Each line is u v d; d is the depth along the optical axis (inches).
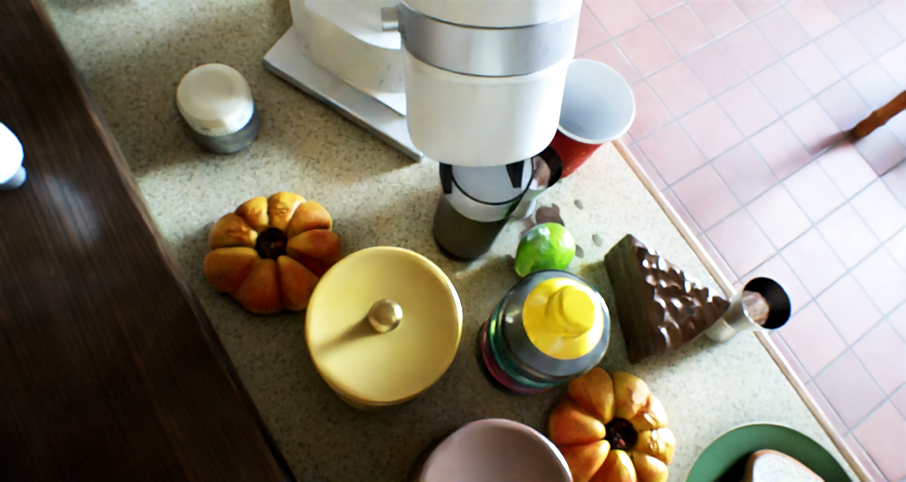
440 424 20.71
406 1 9.76
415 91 10.91
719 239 65.38
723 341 23.04
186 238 21.57
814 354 62.57
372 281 16.59
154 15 24.29
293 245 20.56
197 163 22.53
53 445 15.40
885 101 75.19
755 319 21.95
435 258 22.61
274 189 22.61
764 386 22.77
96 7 24.05
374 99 23.63
